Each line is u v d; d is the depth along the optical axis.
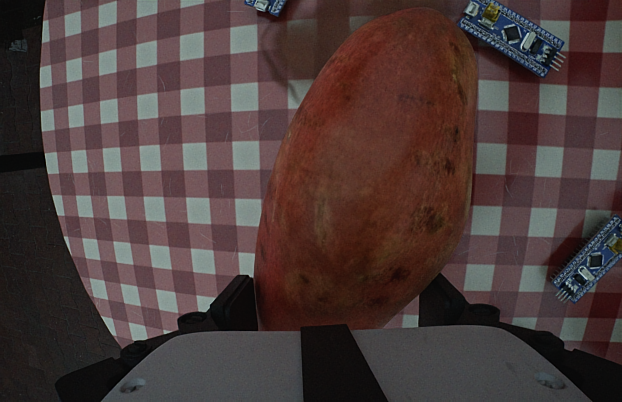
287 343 0.077
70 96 0.214
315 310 0.121
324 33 0.172
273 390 0.056
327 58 0.175
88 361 1.795
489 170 0.170
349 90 0.101
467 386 0.053
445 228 0.109
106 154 0.217
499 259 0.179
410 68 0.097
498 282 0.182
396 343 0.073
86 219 0.233
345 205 0.098
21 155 1.009
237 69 0.186
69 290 1.688
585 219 0.163
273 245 0.124
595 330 0.174
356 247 0.101
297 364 0.065
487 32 0.146
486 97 0.163
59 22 0.204
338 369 0.059
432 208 0.103
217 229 0.211
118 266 0.236
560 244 0.169
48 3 0.202
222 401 0.053
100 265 0.240
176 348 0.076
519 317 0.183
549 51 0.141
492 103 0.163
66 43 0.206
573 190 0.162
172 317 0.235
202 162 0.203
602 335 0.174
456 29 0.107
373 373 0.060
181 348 0.076
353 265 0.105
